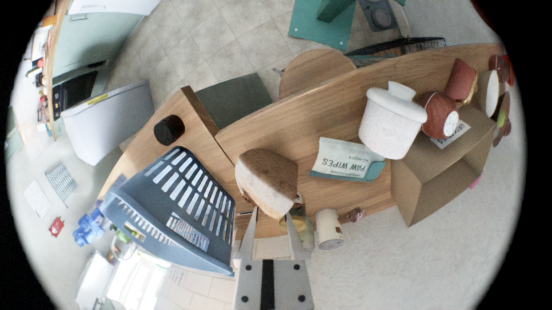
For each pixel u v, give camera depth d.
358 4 0.611
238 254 0.135
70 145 0.875
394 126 0.161
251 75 0.839
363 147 0.273
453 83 0.137
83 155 0.606
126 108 0.904
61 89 0.393
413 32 0.511
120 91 0.794
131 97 0.932
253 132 0.306
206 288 0.446
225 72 1.050
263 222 0.493
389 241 0.318
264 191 0.190
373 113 0.187
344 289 0.282
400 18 0.531
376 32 0.704
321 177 0.351
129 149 0.387
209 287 0.447
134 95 0.961
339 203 0.400
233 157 0.347
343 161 0.279
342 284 0.298
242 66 1.015
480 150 0.125
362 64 0.512
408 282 0.184
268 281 0.092
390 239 0.321
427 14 0.284
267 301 0.072
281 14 0.767
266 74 1.034
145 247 0.406
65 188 0.680
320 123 0.277
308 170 0.344
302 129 0.289
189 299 0.408
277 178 0.208
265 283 0.090
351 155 0.274
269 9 0.752
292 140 0.305
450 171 0.238
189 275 0.529
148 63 1.007
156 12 0.723
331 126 0.277
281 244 0.513
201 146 0.341
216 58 0.989
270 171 0.219
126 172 0.469
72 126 0.459
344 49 0.834
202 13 0.776
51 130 0.504
